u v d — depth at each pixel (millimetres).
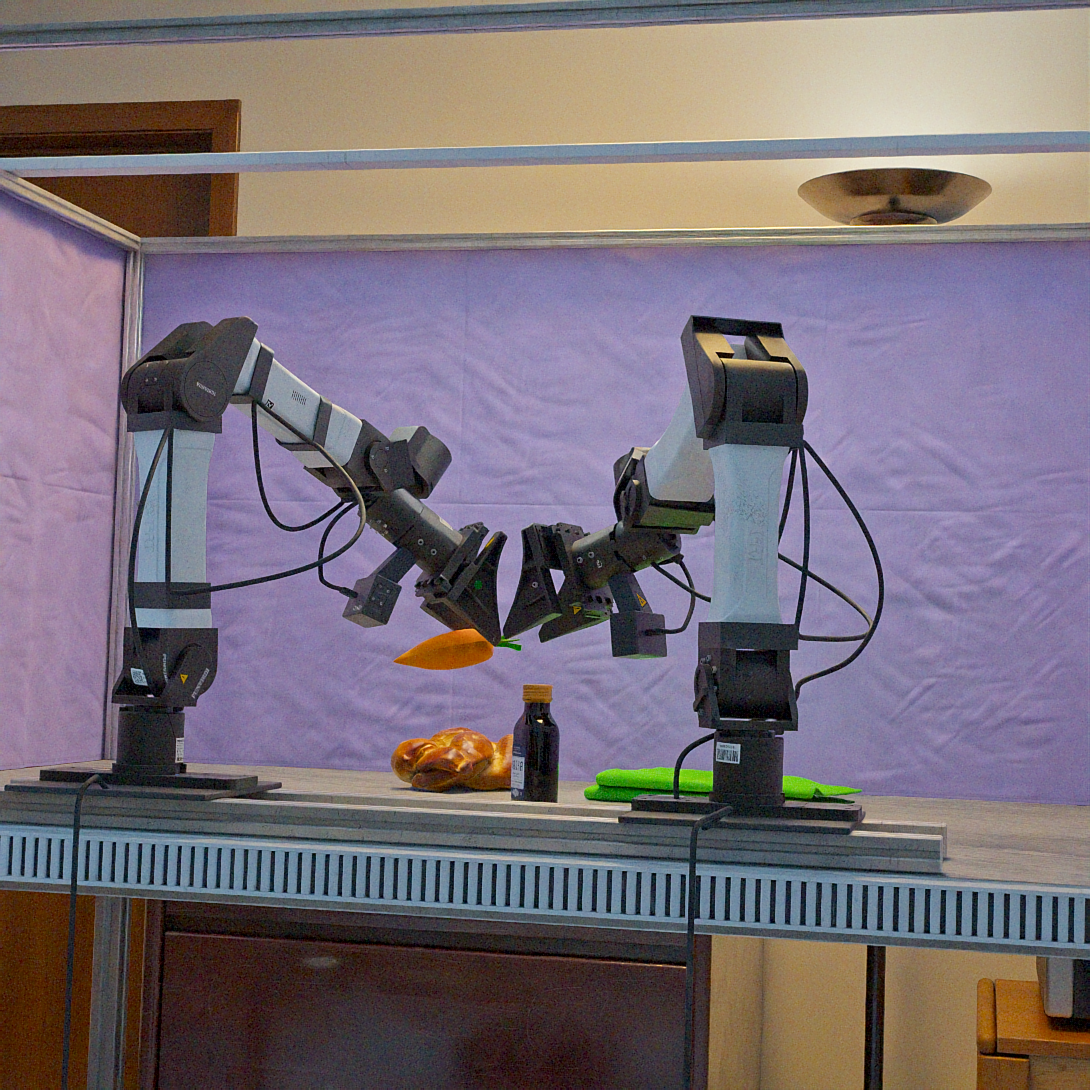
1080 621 2543
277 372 1991
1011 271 2588
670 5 1726
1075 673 2541
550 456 2709
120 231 2776
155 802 1798
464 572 2127
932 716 2577
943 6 1671
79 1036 4048
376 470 2078
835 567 2613
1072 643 2544
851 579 2608
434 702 2727
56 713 2669
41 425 2614
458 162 2338
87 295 2741
